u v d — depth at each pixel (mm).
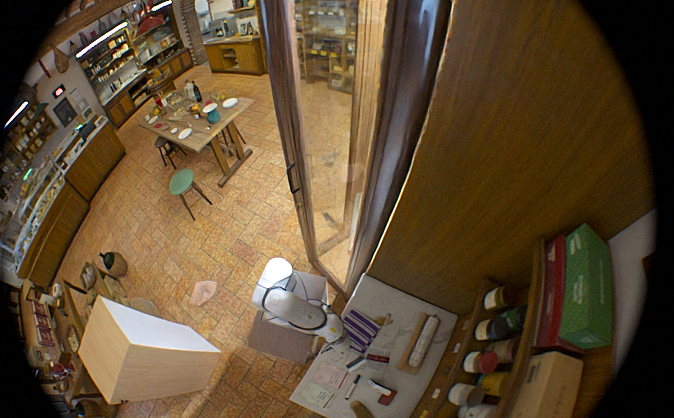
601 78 86
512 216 390
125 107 3529
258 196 2441
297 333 1007
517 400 194
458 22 189
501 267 532
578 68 108
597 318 133
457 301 853
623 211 147
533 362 221
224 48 3499
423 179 477
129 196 2531
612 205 167
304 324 629
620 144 108
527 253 427
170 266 2029
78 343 761
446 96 302
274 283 642
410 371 835
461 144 356
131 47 2877
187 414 1234
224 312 1831
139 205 2439
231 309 1847
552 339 203
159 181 2632
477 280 652
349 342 757
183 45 4243
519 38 147
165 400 1267
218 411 1314
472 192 421
